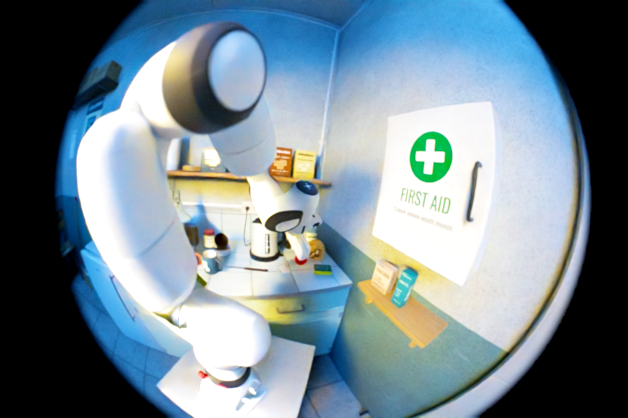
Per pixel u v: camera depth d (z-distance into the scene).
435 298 0.364
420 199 0.343
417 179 0.352
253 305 0.590
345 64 0.929
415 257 0.339
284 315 0.660
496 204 0.233
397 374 0.368
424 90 0.424
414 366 0.324
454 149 0.259
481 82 0.228
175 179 0.799
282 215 0.419
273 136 0.263
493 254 0.235
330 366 0.802
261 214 0.430
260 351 0.151
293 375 0.301
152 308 0.079
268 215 0.414
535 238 0.131
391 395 0.326
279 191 0.471
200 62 0.058
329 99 1.101
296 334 0.712
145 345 0.332
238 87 0.090
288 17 0.797
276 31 0.813
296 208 0.447
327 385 0.626
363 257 0.717
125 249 0.057
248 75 0.091
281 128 1.024
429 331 0.283
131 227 0.063
